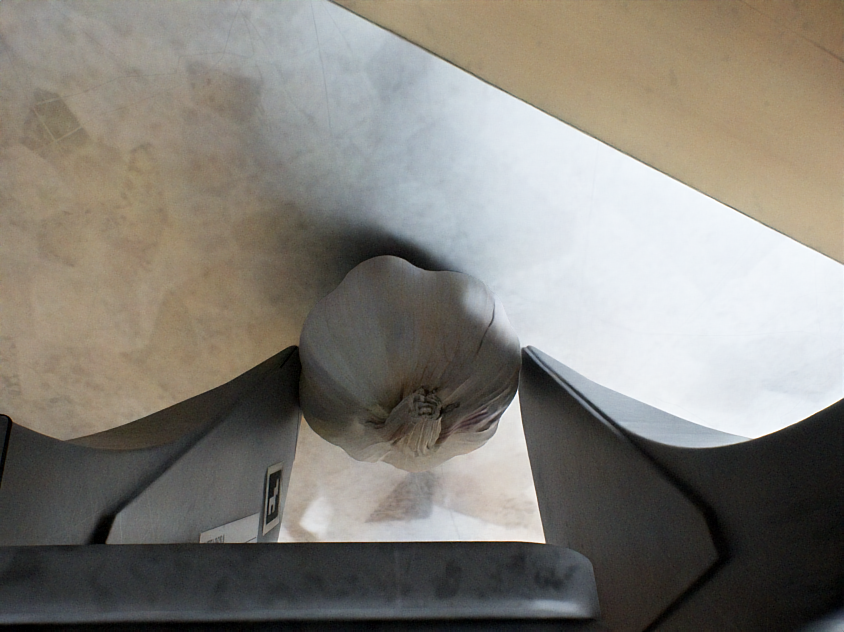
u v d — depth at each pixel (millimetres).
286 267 155
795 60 135
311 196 146
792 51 134
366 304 128
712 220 152
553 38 131
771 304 165
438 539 210
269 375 121
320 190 145
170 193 144
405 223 150
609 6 128
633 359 173
